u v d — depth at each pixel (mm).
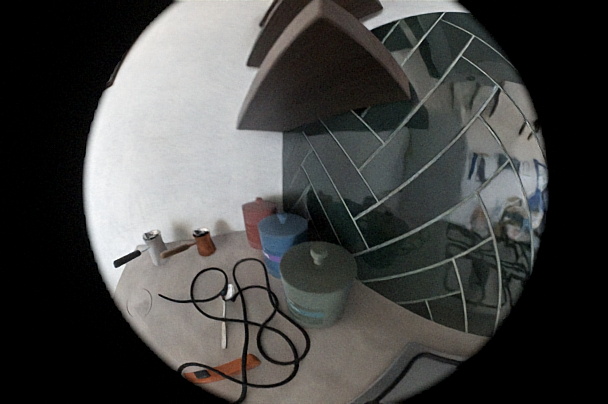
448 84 83
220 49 228
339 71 102
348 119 225
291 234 225
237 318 131
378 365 56
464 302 64
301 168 368
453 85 78
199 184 315
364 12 107
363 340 107
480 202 79
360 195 226
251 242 332
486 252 61
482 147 70
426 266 132
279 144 457
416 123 135
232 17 174
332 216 288
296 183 399
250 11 196
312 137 316
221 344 70
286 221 270
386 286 184
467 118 78
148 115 153
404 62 120
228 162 363
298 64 93
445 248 113
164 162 230
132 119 108
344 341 111
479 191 79
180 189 277
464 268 84
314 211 341
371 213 211
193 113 258
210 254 267
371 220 212
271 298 184
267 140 428
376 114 181
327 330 133
